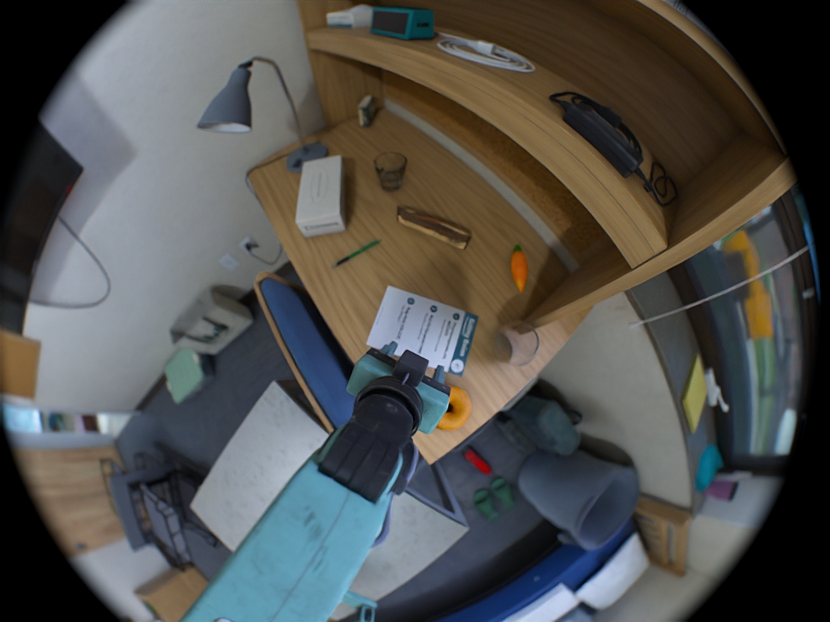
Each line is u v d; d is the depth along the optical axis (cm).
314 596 6.1
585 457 78.0
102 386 60.6
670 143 14.3
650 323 36.3
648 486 49.8
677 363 33.7
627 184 15.3
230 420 113.3
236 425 112.8
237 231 85.5
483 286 54.7
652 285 38.7
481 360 50.5
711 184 8.2
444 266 55.7
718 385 27.2
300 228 53.2
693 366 32.4
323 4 23.9
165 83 19.0
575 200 40.9
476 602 57.6
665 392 37.9
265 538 8.0
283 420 46.2
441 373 33.7
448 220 59.0
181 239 65.2
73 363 35.4
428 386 26.3
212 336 105.5
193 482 89.4
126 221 39.1
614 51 10.5
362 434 15.6
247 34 23.2
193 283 86.2
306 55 40.5
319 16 27.6
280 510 9.7
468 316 52.7
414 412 22.0
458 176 63.3
